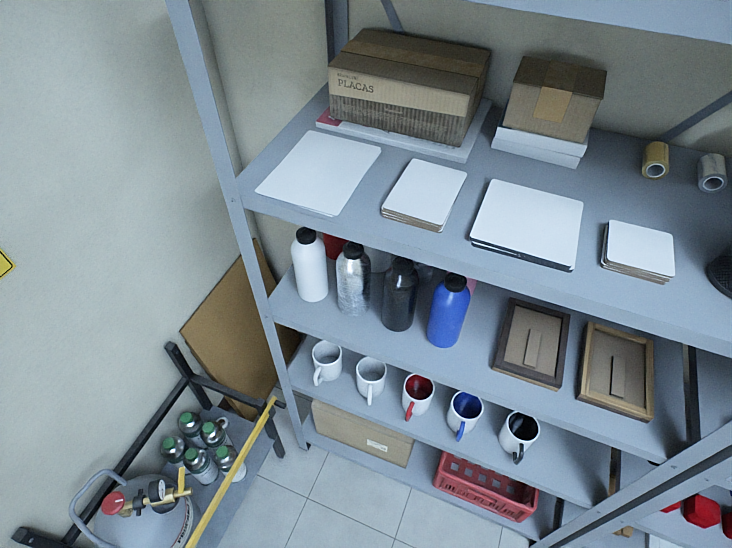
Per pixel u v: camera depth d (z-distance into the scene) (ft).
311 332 3.348
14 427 3.005
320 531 5.088
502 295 3.520
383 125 2.804
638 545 4.696
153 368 4.205
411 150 2.768
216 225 4.451
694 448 2.549
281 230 5.080
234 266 4.946
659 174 2.588
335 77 2.687
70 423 3.455
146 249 3.650
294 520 5.155
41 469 3.327
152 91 3.227
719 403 2.975
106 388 3.705
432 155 2.736
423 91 2.546
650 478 2.964
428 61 2.688
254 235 5.209
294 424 5.077
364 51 2.761
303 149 2.749
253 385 5.722
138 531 3.579
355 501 5.289
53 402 3.244
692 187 2.580
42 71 2.487
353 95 2.731
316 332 3.318
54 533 3.652
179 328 4.396
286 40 3.368
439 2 2.783
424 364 3.132
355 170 2.625
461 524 5.148
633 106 2.783
